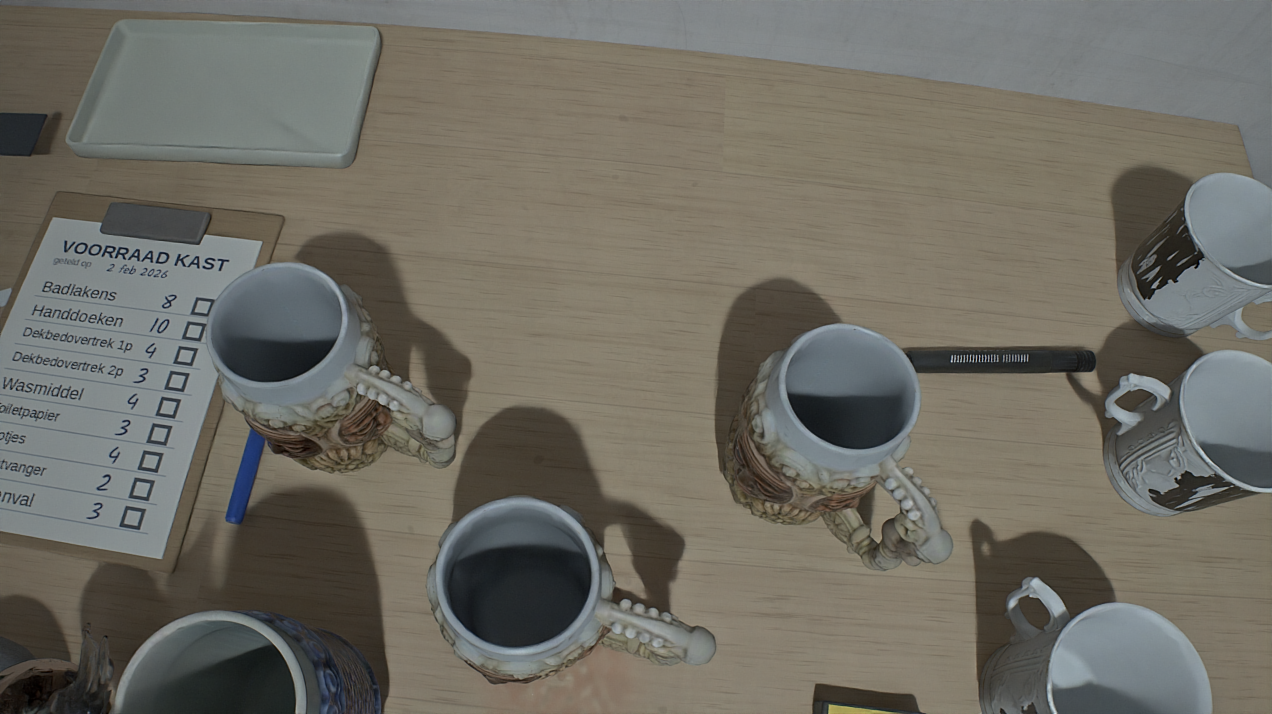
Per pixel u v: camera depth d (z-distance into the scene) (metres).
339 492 0.488
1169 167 0.617
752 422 0.398
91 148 0.559
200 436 0.493
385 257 0.551
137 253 0.537
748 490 0.446
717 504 0.496
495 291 0.545
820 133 0.609
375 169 0.578
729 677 0.457
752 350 0.537
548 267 0.554
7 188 0.560
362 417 0.421
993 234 0.582
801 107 0.618
